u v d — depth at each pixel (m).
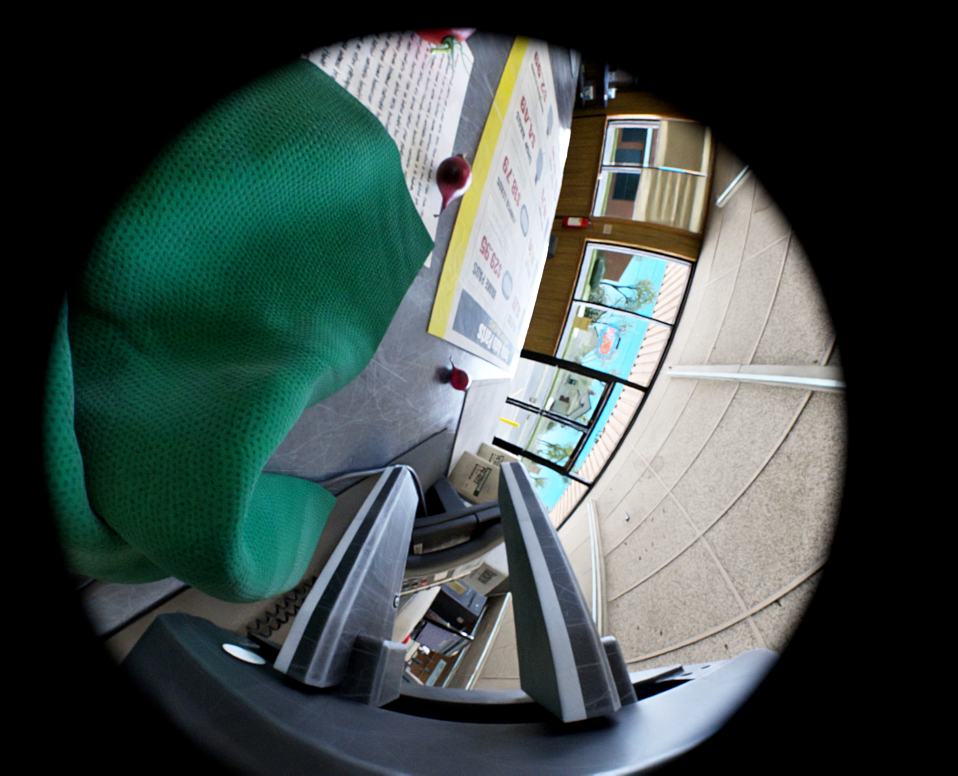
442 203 0.094
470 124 0.070
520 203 0.165
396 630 0.364
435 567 0.160
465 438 0.348
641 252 1.624
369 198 0.064
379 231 0.080
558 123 0.138
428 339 0.161
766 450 0.453
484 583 0.397
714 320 0.995
